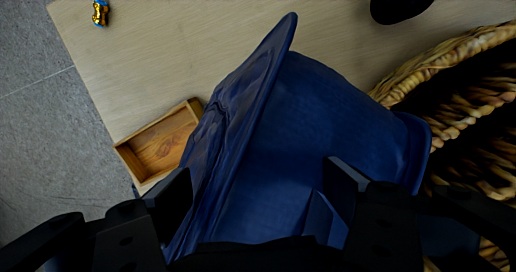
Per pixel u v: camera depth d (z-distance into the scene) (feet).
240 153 0.290
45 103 5.555
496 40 0.851
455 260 0.199
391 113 0.466
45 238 0.183
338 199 0.302
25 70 5.310
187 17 1.515
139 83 1.803
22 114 5.914
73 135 5.735
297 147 0.353
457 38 1.094
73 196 6.718
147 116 1.906
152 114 1.886
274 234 0.346
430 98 1.198
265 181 0.341
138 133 1.784
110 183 6.079
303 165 0.358
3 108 6.011
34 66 5.196
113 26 1.673
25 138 6.255
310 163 0.358
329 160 0.336
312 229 0.351
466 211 0.174
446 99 1.101
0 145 6.664
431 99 1.190
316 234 0.354
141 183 2.003
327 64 1.410
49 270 0.198
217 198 0.293
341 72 1.407
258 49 0.489
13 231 8.498
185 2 1.481
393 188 0.214
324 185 0.363
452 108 1.028
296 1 1.324
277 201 0.347
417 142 0.449
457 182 1.008
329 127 0.370
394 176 0.443
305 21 1.351
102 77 1.870
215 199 0.299
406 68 1.175
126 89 1.856
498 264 0.878
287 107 0.349
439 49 1.123
